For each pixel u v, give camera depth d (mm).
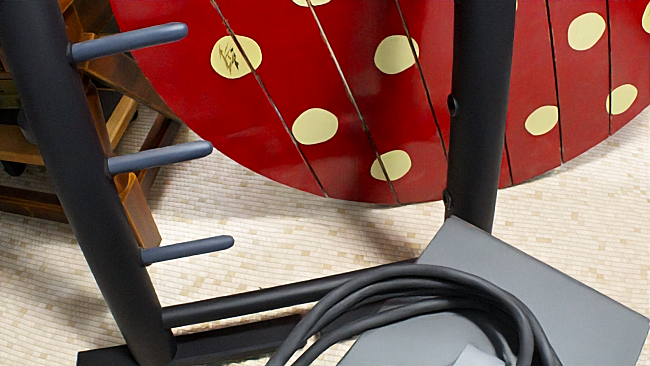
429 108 657
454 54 481
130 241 520
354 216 772
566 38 613
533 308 349
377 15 555
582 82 668
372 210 778
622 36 623
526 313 319
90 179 457
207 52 550
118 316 557
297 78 593
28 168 852
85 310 693
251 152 655
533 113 692
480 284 325
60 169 442
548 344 307
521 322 309
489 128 501
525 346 300
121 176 628
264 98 604
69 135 428
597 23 603
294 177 698
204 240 547
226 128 623
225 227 768
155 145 735
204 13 518
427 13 562
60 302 700
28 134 688
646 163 814
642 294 674
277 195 799
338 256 734
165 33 413
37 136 426
